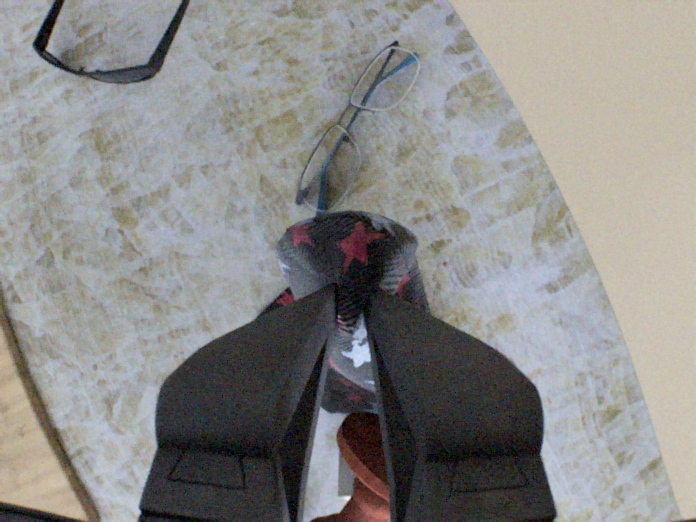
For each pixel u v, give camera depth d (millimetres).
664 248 213
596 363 301
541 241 307
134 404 312
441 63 317
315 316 111
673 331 231
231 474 67
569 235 307
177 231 317
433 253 310
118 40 329
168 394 71
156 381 313
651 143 188
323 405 278
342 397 265
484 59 316
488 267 308
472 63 316
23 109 330
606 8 169
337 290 143
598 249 289
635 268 251
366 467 202
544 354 303
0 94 332
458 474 67
